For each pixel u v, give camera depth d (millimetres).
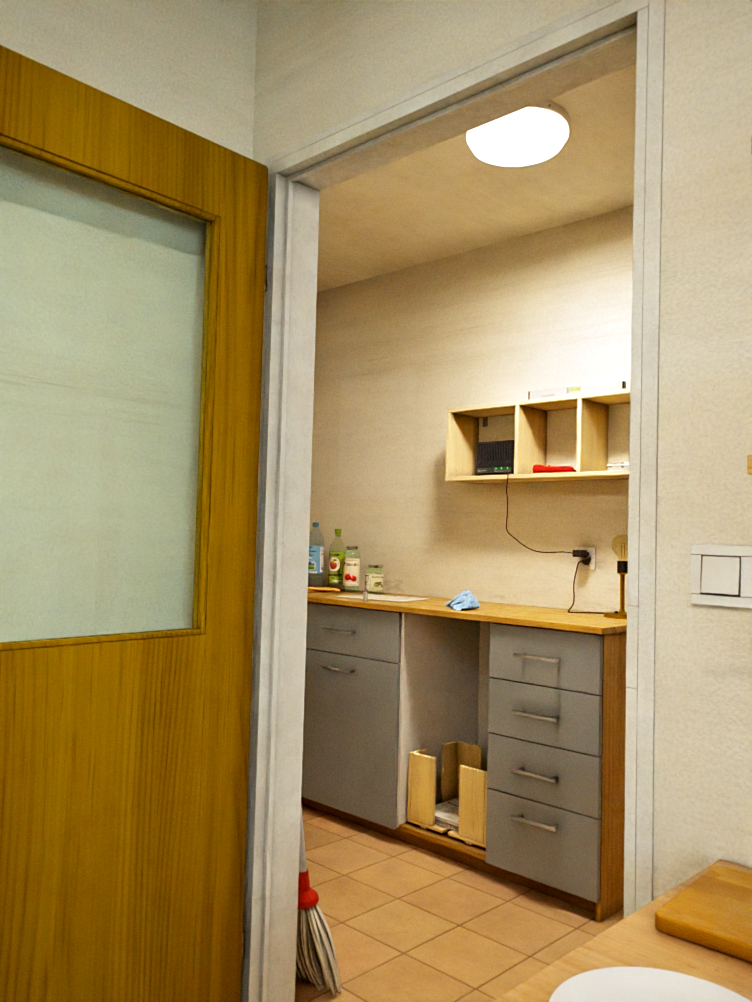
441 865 2999
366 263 3914
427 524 3794
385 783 3211
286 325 1898
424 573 3792
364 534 4070
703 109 1216
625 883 1234
